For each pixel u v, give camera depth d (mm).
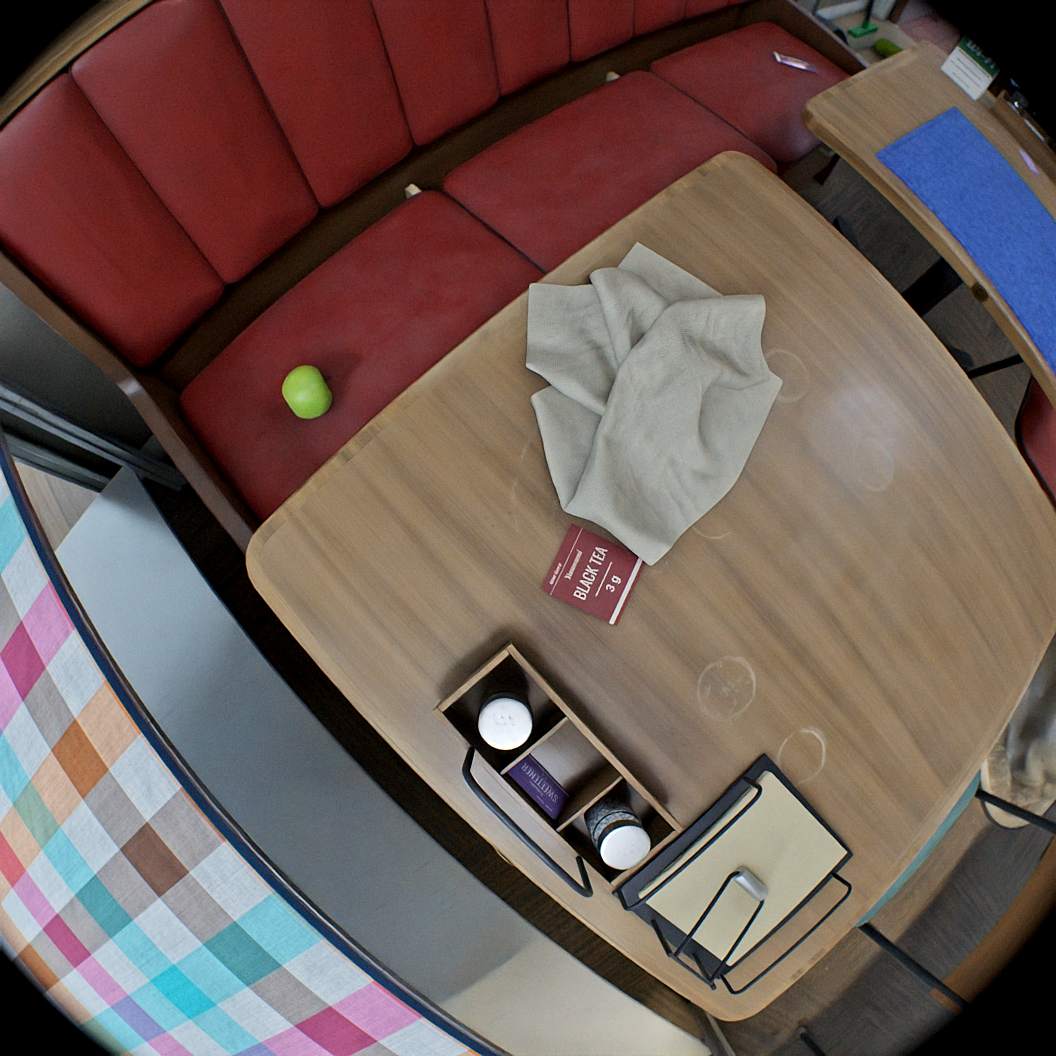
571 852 439
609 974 1133
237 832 488
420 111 800
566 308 573
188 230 690
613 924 483
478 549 539
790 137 971
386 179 964
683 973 471
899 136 646
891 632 529
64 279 568
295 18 509
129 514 1064
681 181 608
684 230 595
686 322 524
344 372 858
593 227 909
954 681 520
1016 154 672
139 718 474
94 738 457
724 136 960
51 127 390
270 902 438
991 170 647
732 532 543
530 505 545
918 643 527
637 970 1134
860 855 490
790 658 525
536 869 493
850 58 995
